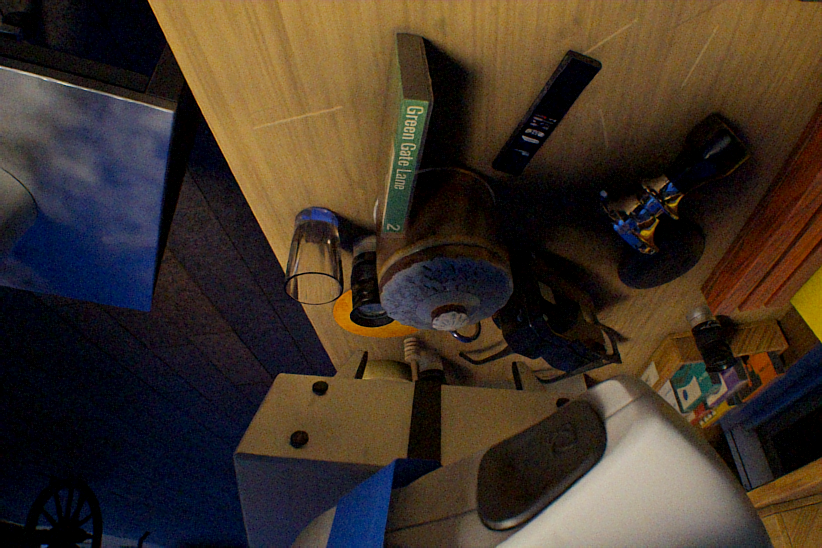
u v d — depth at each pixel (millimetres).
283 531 168
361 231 432
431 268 324
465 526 99
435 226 334
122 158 500
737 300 516
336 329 573
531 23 286
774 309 628
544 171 389
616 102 338
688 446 91
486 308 367
